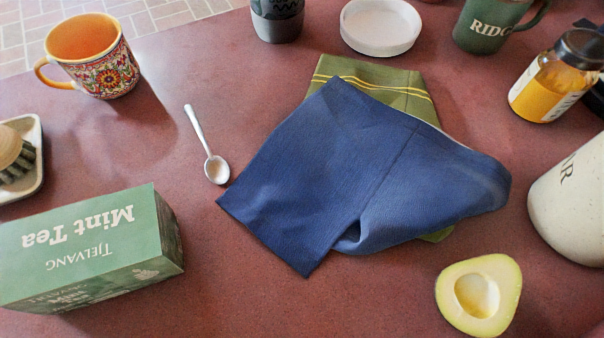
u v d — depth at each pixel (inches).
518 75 19.75
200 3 80.84
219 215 15.27
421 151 15.95
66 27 17.27
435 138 16.58
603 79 17.77
